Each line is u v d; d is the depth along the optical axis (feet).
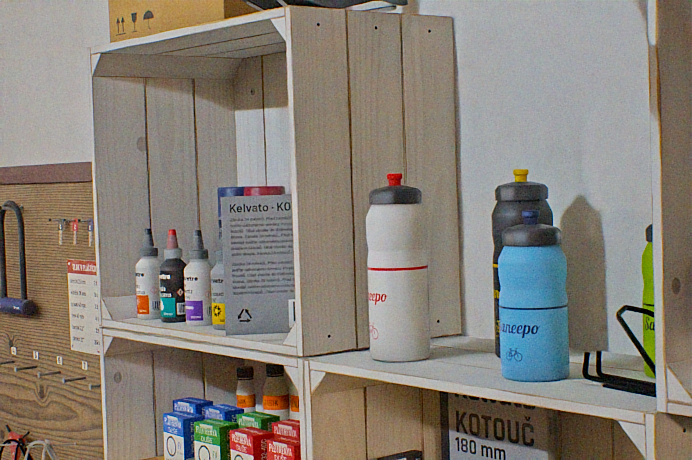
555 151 5.292
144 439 6.729
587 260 5.189
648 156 4.922
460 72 5.705
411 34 5.564
